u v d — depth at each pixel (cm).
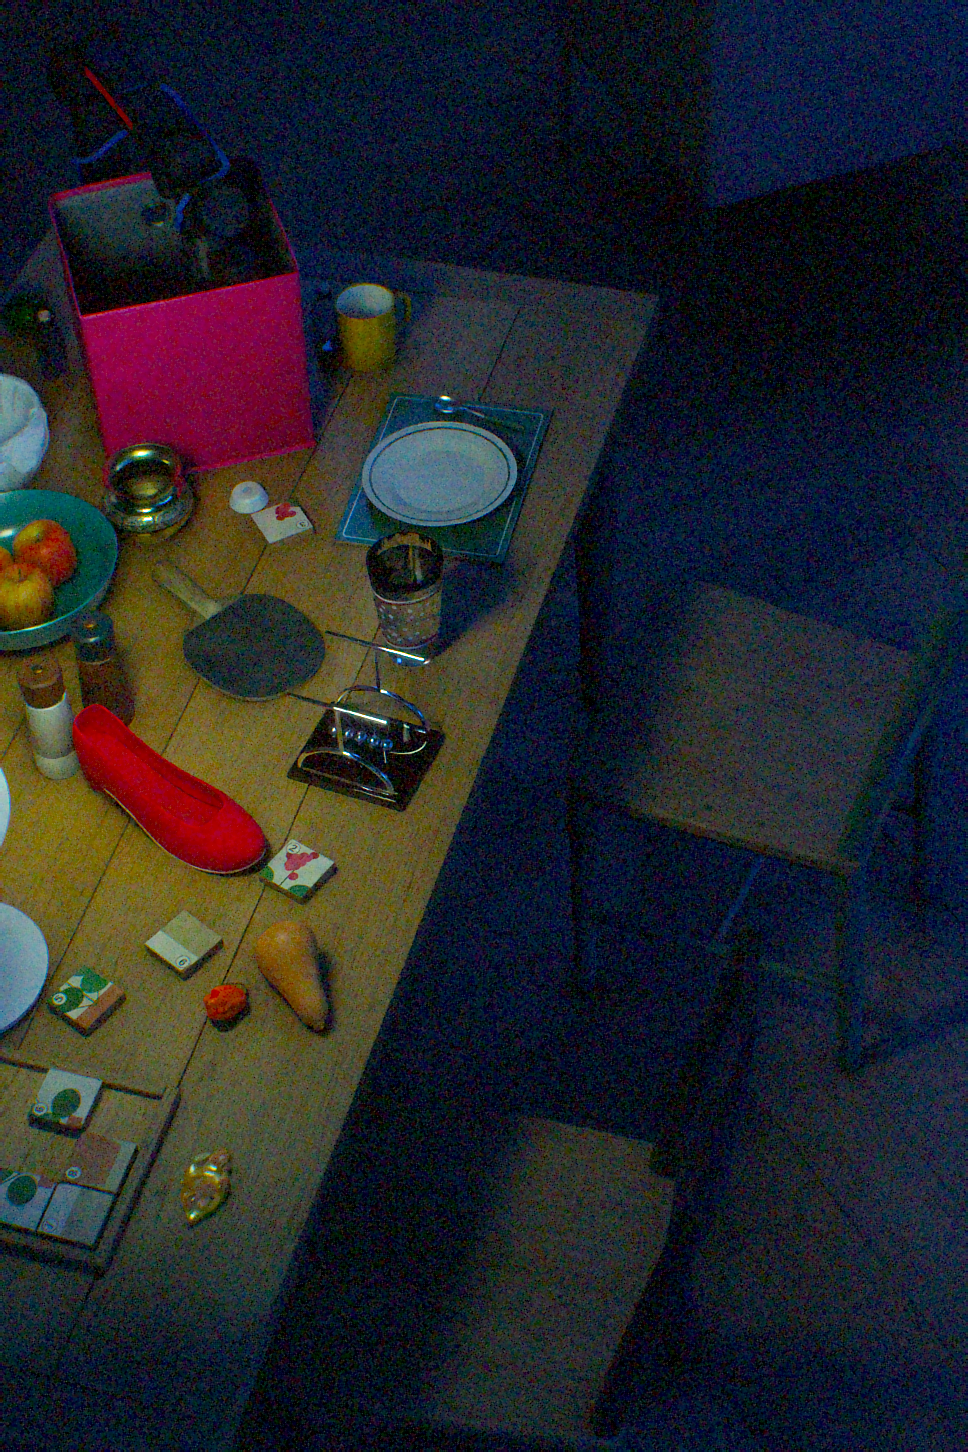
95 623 270.9
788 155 418.7
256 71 510.2
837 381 434.0
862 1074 334.3
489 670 285.3
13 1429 221.8
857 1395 301.4
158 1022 253.0
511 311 330.8
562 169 481.3
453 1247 267.0
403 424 314.8
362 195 477.7
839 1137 327.6
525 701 384.0
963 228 464.1
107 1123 244.1
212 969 257.4
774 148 416.3
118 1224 235.1
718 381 435.0
